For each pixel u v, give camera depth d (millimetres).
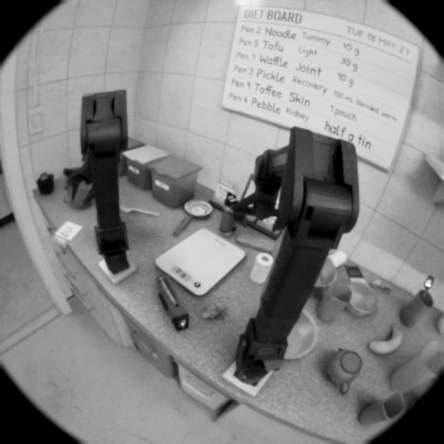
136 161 897
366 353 484
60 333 1153
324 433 306
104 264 600
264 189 547
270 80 710
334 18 485
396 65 450
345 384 412
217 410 999
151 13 836
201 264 668
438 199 487
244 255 726
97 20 677
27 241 909
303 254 276
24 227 861
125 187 967
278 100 727
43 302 1287
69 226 708
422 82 429
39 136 774
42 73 630
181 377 890
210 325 532
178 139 1065
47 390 793
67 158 957
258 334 344
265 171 473
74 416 734
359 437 278
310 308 609
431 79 403
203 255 698
